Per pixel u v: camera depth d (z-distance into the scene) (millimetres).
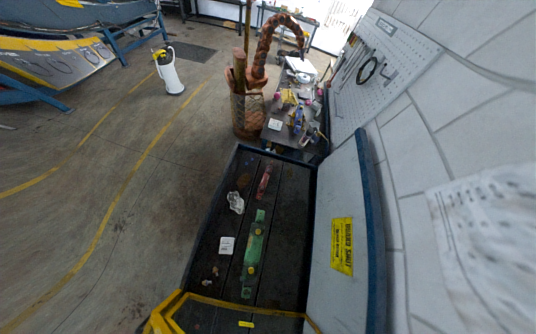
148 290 1002
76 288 851
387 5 737
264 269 719
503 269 189
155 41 2978
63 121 1478
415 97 483
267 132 1122
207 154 1848
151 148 1691
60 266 885
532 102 208
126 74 2218
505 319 183
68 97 1673
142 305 918
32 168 1152
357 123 830
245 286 608
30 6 1268
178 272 1165
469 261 218
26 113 1412
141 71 2339
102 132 1593
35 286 833
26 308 797
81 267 908
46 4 1317
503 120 227
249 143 2091
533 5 246
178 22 3806
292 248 805
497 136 229
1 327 771
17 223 958
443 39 376
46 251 909
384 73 672
